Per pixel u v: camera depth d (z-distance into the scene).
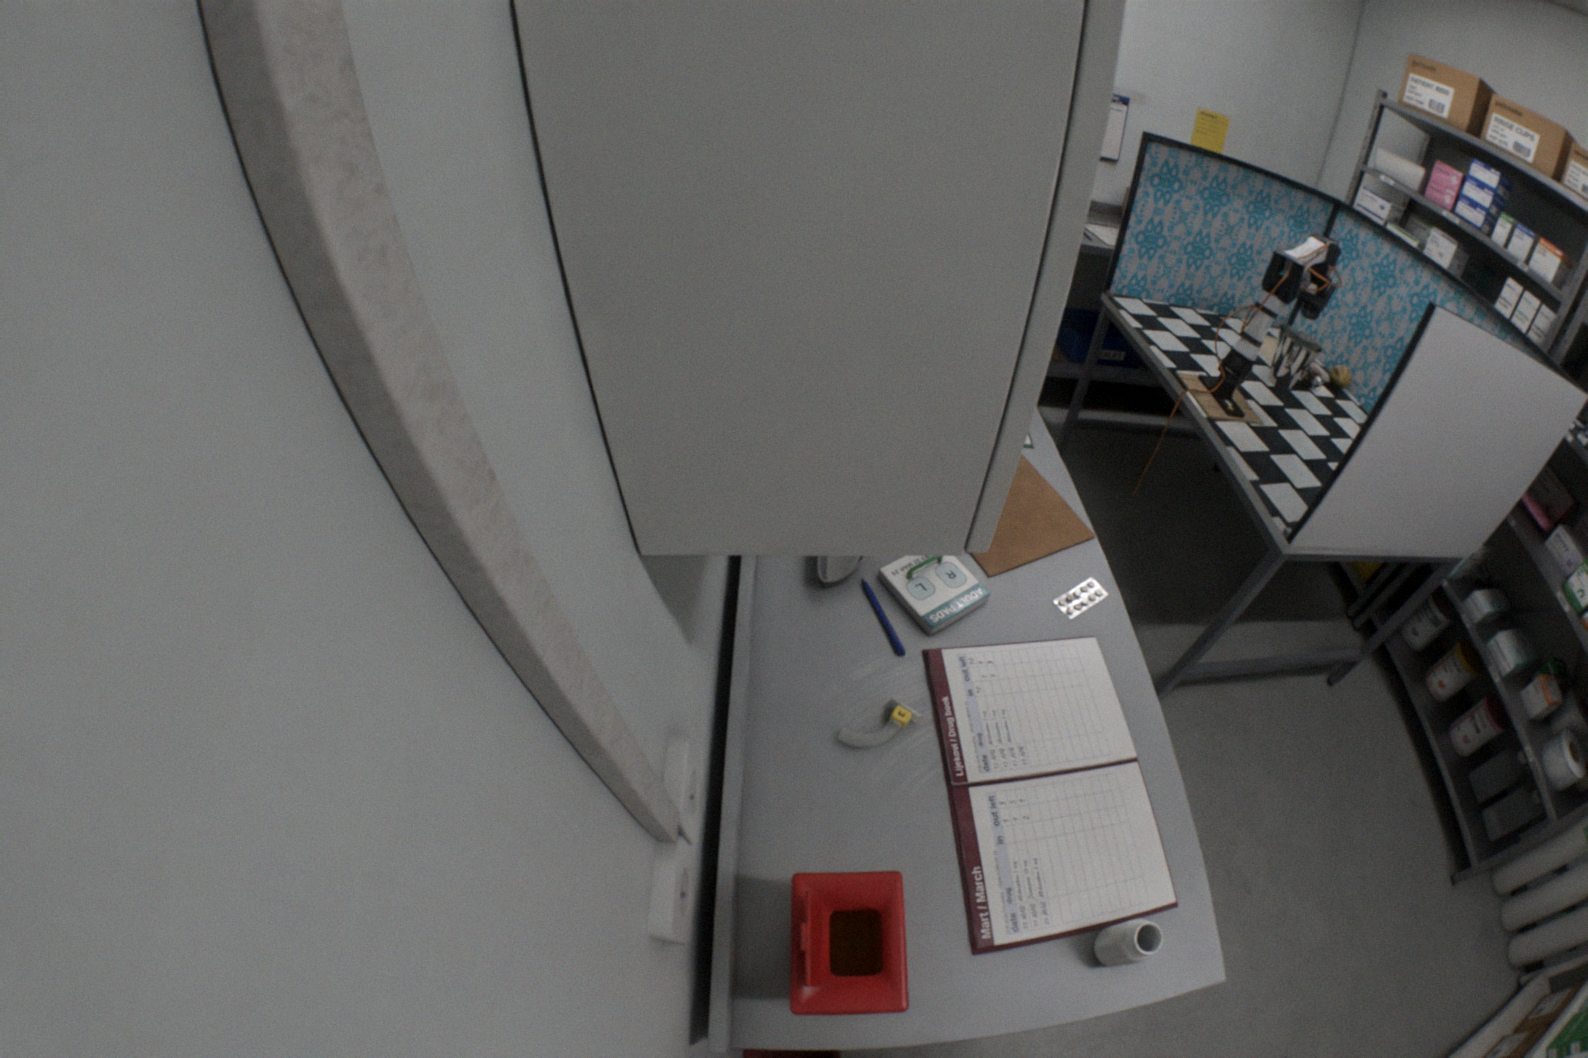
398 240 0.101
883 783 0.659
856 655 0.779
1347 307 1.459
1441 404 0.679
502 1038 0.150
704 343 0.257
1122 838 0.583
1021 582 0.856
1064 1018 0.459
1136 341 1.680
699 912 0.553
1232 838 1.315
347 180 0.080
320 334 0.094
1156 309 1.797
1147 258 1.731
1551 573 0.797
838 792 0.654
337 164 0.076
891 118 0.179
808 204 0.207
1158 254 1.711
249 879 0.071
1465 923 0.877
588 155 0.189
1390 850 1.155
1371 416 0.756
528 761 0.206
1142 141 1.411
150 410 0.057
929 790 0.651
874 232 0.216
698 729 0.592
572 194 0.201
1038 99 0.167
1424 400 0.684
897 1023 0.476
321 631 0.104
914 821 0.626
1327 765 1.408
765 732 0.707
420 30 0.102
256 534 0.085
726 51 0.161
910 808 0.637
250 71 0.051
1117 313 1.770
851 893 0.450
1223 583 1.954
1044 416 2.658
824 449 0.304
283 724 0.089
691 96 0.174
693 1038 0.469
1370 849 1.180
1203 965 0.469
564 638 0.210
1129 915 0.524
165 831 0.055
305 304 0.089
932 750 0.685
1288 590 1.915
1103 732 0.674
